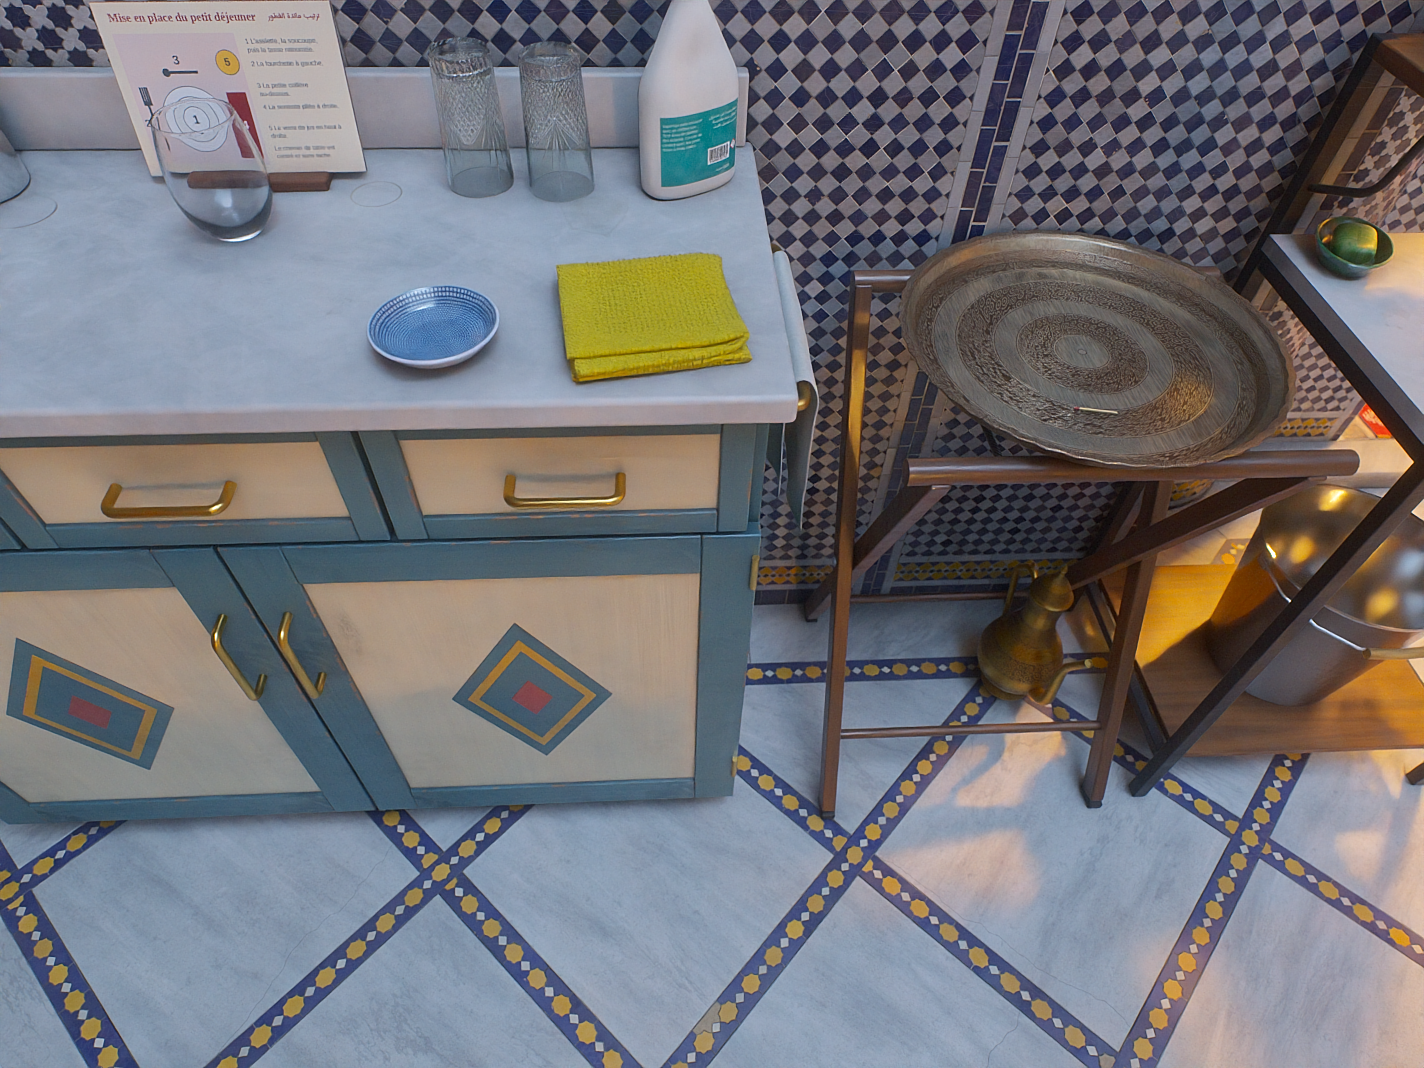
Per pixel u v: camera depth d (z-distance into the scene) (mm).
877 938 1308
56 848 1370
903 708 1559
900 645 1645
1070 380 958
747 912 1329
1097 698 1580
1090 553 1580
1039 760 1500
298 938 1292
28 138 947
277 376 724
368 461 802
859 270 1091
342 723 1127
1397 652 1218
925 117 999
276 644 1000
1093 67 967
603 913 1324
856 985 1266
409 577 909
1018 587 1696
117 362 732
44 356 735
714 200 920
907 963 1287
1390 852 1408
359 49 916
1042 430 905
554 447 789
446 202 906
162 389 711
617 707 1143
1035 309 1042
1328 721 1409
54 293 792
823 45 936
